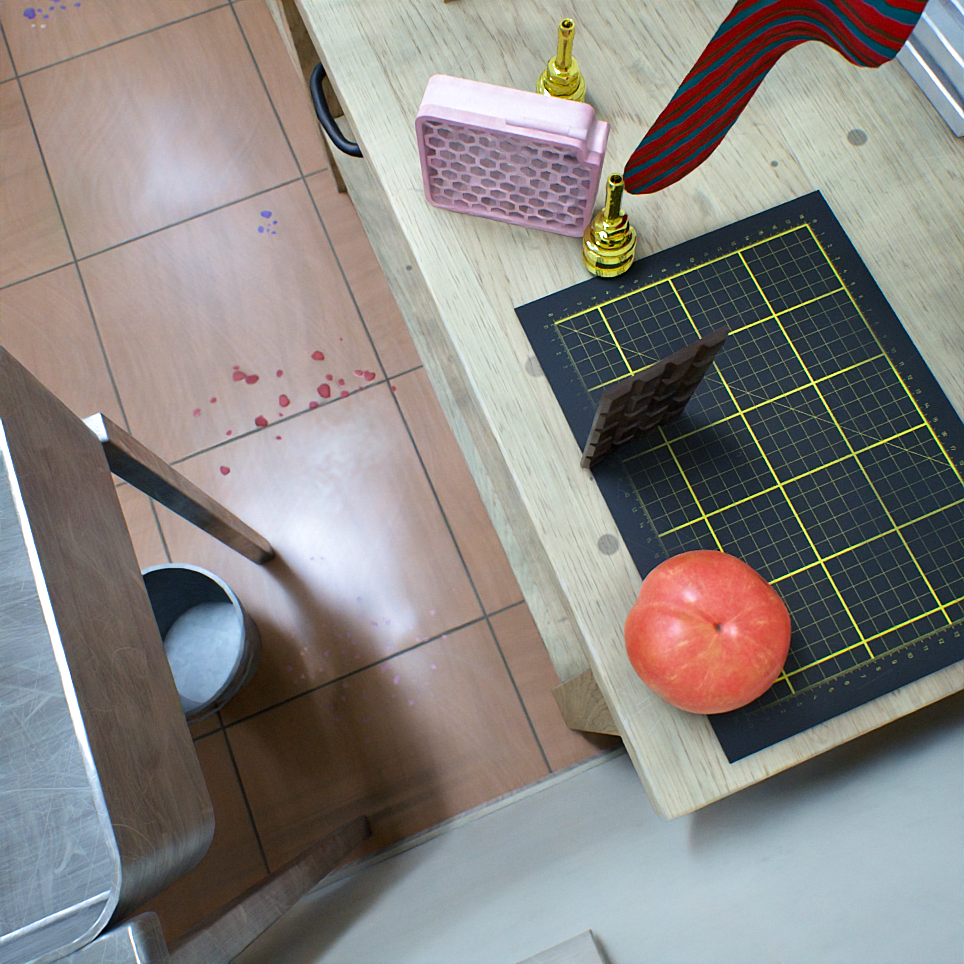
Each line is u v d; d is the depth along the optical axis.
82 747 0.523
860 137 0.583
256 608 1.406
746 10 0.396
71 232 1.613
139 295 1.572
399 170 0.586
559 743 1.335
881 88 0.594
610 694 0.487
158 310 1.563
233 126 1.670
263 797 1.324
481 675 1.367
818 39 0.427
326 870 0.965
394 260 1.353
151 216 1.619
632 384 0.407
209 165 1.647
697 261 0.557
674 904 0.428
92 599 0.626
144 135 1.670
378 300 1.557
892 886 0.332
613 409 0.422
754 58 0.440
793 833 0.463
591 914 0.476
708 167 0.580
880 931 0.297
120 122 1.680
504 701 1.355
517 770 1.325
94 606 0.625
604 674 0.489
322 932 0.818
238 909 0.668
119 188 1.638
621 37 0.612
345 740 1.344
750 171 0.578
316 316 1.551
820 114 0.589
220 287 1.573
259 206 1.618
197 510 1.083
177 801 0.639
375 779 1.327
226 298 1.566
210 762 1.340
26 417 0.637
